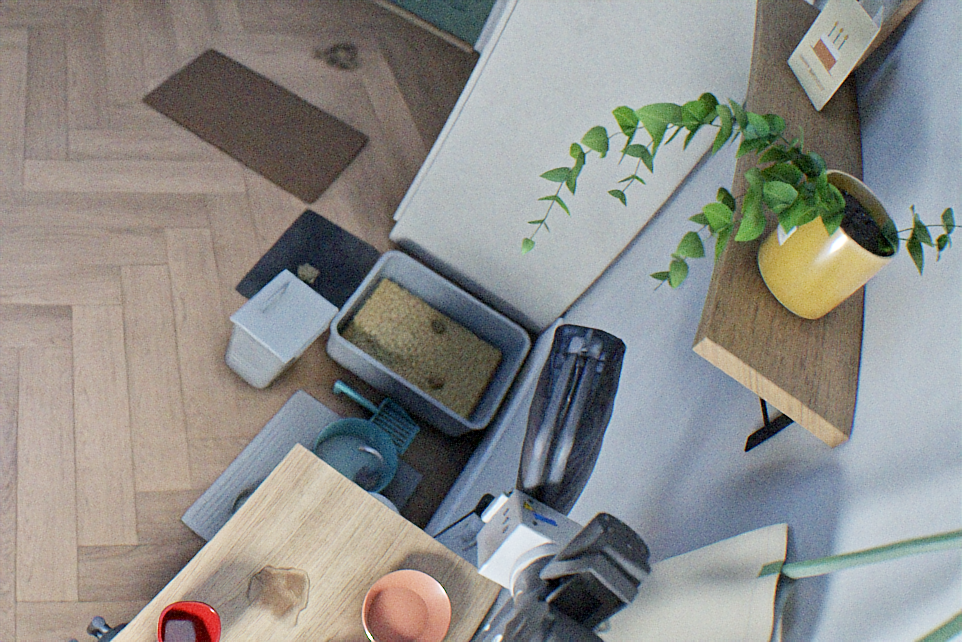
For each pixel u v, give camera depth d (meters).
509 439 1.613
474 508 1.447
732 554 0.427
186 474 1.767
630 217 1.669
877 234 0.473
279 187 2.465
